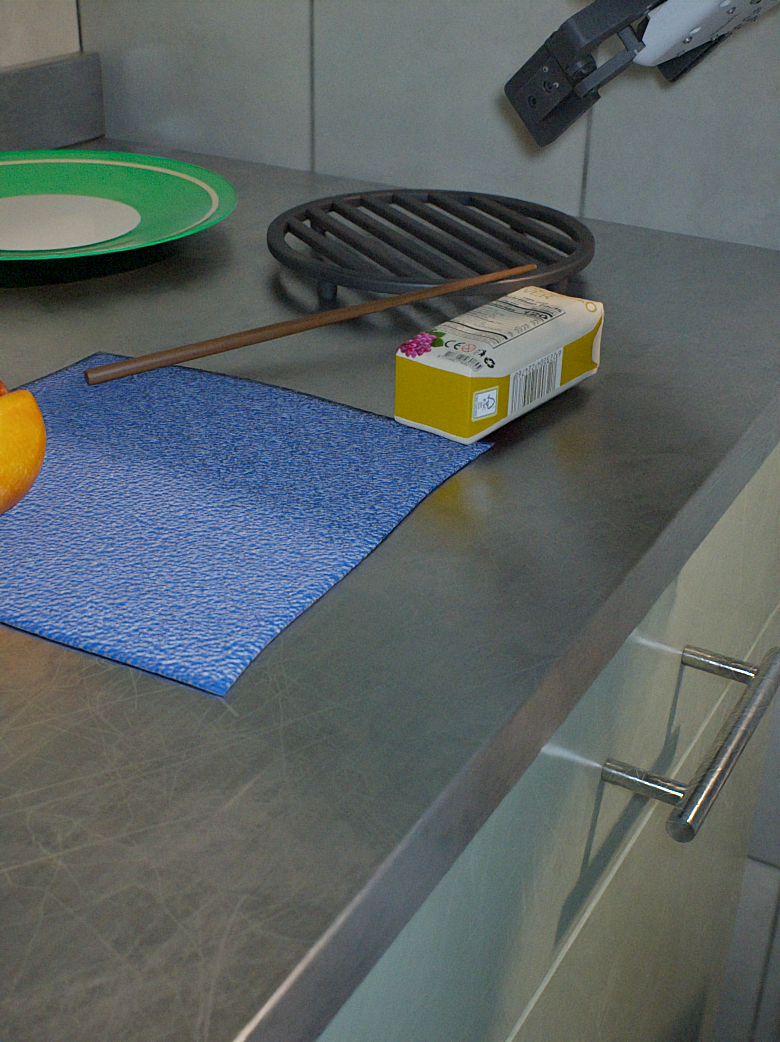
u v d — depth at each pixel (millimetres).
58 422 565
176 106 988
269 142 961
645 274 756
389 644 427
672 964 804
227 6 934
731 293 731
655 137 823
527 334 560
